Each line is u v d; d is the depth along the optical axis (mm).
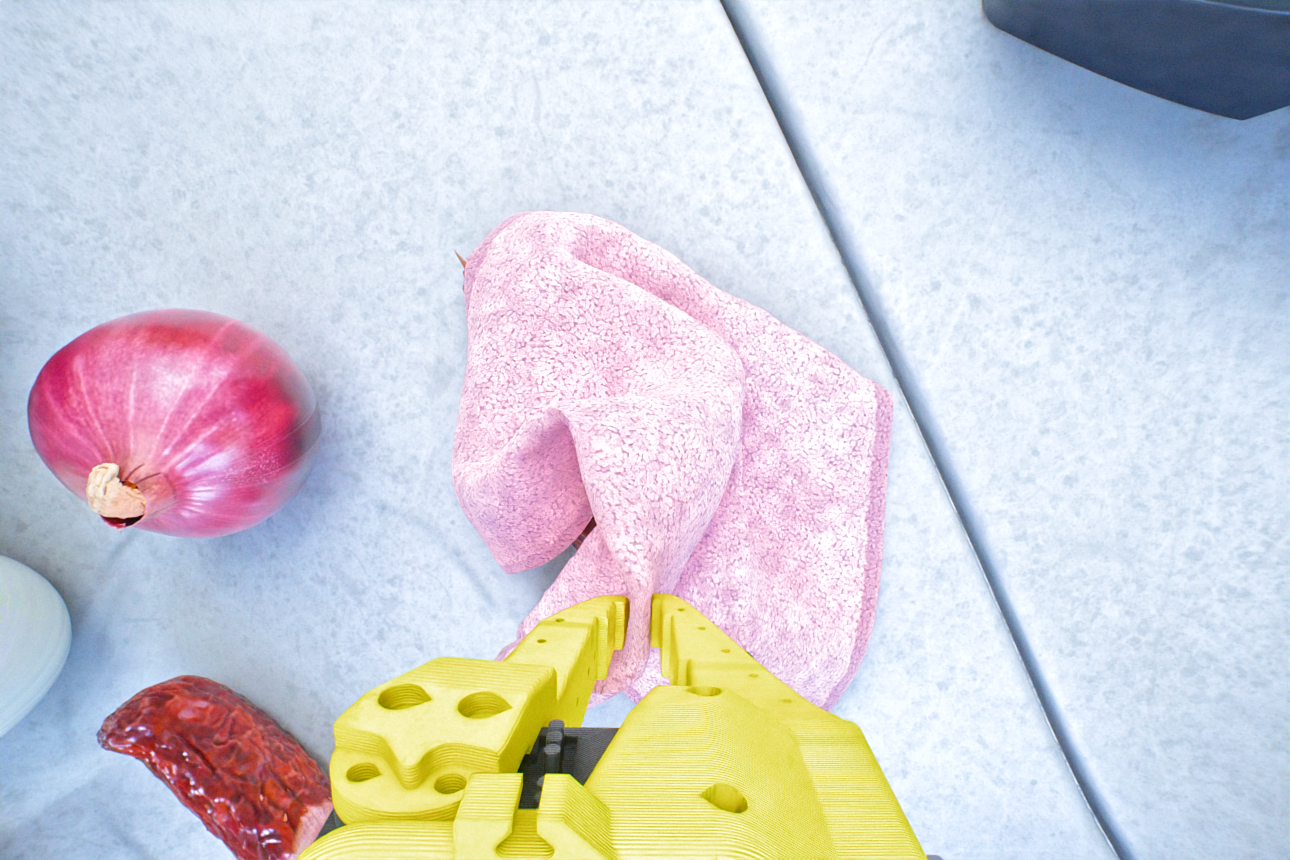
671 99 206
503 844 60
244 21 212
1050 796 230
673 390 181
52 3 216
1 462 241
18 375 236
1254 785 224
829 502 218
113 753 255
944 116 201
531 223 200
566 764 85
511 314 194
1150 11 166
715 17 201
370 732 75
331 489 233
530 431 164
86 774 257
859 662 220
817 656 211
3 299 232
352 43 210
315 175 217
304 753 240
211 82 216
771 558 216
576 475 185
